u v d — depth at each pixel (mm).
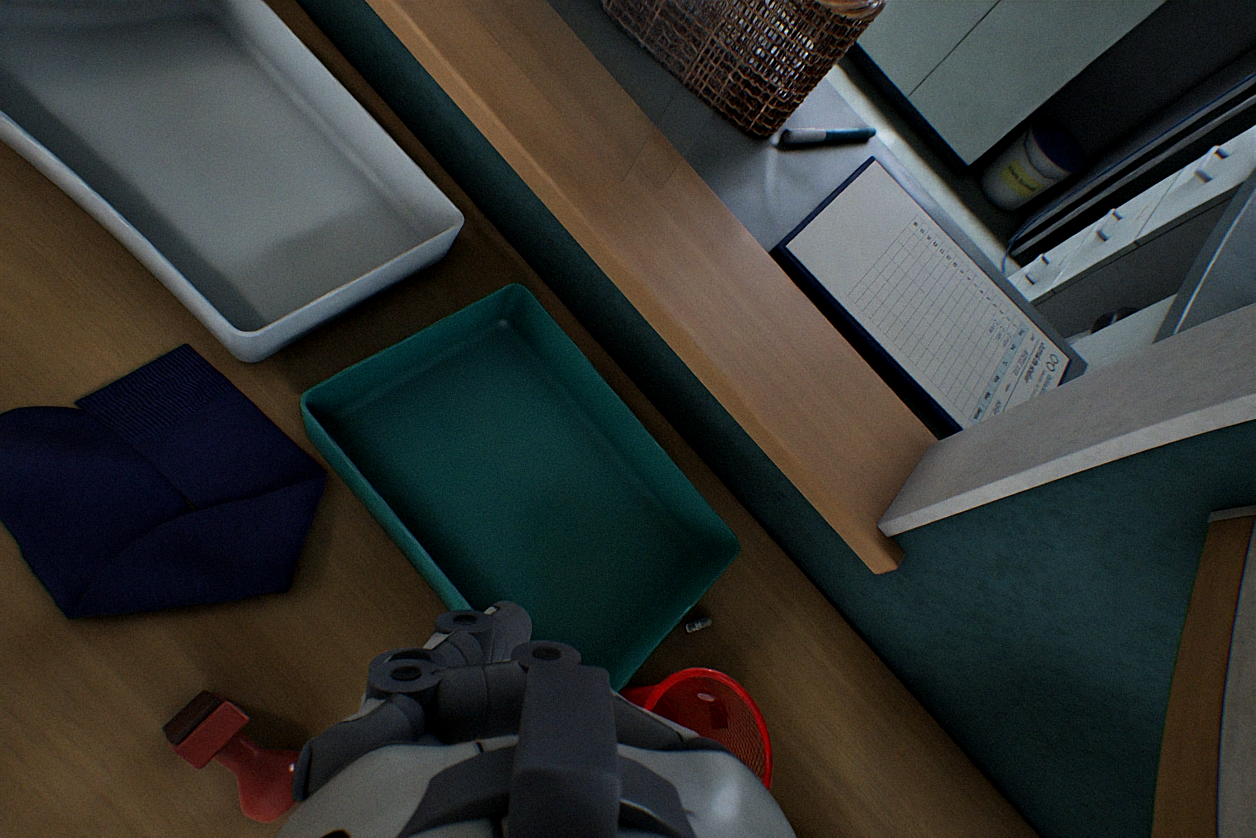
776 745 523
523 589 484
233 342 439
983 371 679
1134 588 420
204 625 402
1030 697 519
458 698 156
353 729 134
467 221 594
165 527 408
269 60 562
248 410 456
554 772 91
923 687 589
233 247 494
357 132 548
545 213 562
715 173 647
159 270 443
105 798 363
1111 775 514
